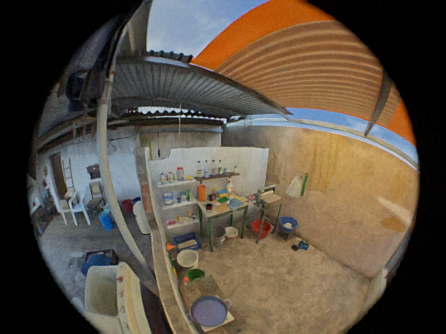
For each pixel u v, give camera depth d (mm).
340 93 438
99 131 418
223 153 1756
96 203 1690
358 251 706
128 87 850
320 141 1314
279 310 648
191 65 622
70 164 1334
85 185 1803
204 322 398
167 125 2892
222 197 1802
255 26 198
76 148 1392
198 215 1840
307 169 1595
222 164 1802
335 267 924
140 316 241
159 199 1444
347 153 969
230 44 373
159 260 858
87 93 130
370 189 683
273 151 2158
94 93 164
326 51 164
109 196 557
